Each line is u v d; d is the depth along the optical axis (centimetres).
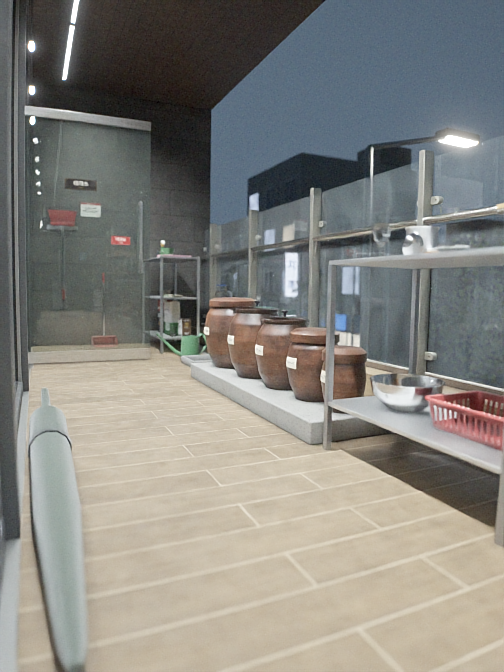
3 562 108.9
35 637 85.7
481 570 109.7
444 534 127.0
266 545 121.3
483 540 123.5
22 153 280.4
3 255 113.8
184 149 568.1
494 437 135.3
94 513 136.6
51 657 81.0
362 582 105.6
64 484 128.4
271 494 152.3
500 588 102.6
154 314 571.2
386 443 205.0
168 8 360.1
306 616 94.0
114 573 107.5
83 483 157.7
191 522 132.9
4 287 114.5
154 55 437.4
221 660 81.9
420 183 249.1
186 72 473.6
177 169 566.8
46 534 105.7
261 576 107.7
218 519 135.0
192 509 140.9
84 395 287.2
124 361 422.8
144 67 462.3
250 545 121.2
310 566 112.0
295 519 135.6
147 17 372.7
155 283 568.4
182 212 574.0
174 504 143.9
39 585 101.7
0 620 89.2
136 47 421.9
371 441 207.6
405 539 124.5
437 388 172.4
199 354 444.1
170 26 386.5
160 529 128.5
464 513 139.3
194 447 196.8
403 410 177.2
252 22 379.8
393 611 95.5
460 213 226.1
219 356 329.3
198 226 583.7
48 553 99.0
